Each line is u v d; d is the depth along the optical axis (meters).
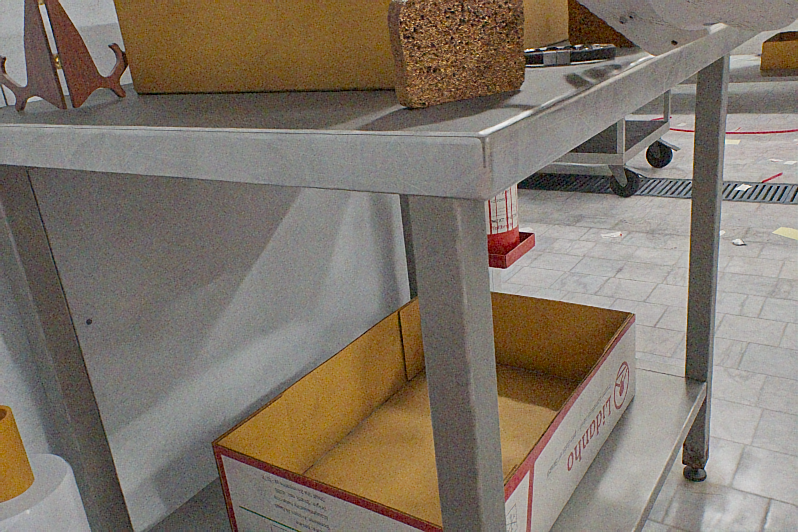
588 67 0.636
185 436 1.171
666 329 1.958
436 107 0.519
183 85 0.781
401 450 1.192
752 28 0.430
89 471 0.946
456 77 0.530
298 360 1.381
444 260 0.494
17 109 0.795
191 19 0.740
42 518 0.659
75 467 0.950
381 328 1.302
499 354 1.415
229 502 1.019
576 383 1.328
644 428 1.186
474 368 0.521
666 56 0.693
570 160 3.109
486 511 0.566
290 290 1.339
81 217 0.977
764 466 1.402
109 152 0.614
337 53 0.653
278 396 1.092
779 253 2.362
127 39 0.806
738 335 1.887
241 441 1.032
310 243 1.371
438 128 0.442
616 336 1.158
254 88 0.725
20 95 0.786
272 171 0.514
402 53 0.506
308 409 1.155
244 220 1.223
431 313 0.517
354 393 1.255
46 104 0.837
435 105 0.528
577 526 0.994
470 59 0.531
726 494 1.340
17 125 0.684
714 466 1.416
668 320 2.005
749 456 1.434
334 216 1.421
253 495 0.978
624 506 1.021
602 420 1.134
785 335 1.862
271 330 1.309
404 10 0.497
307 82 0.684
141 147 0.587
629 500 1.031
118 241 1.027
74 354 0.908
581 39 0.807
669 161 3.438
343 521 0.885
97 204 0.994
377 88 0.643
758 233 2.547
